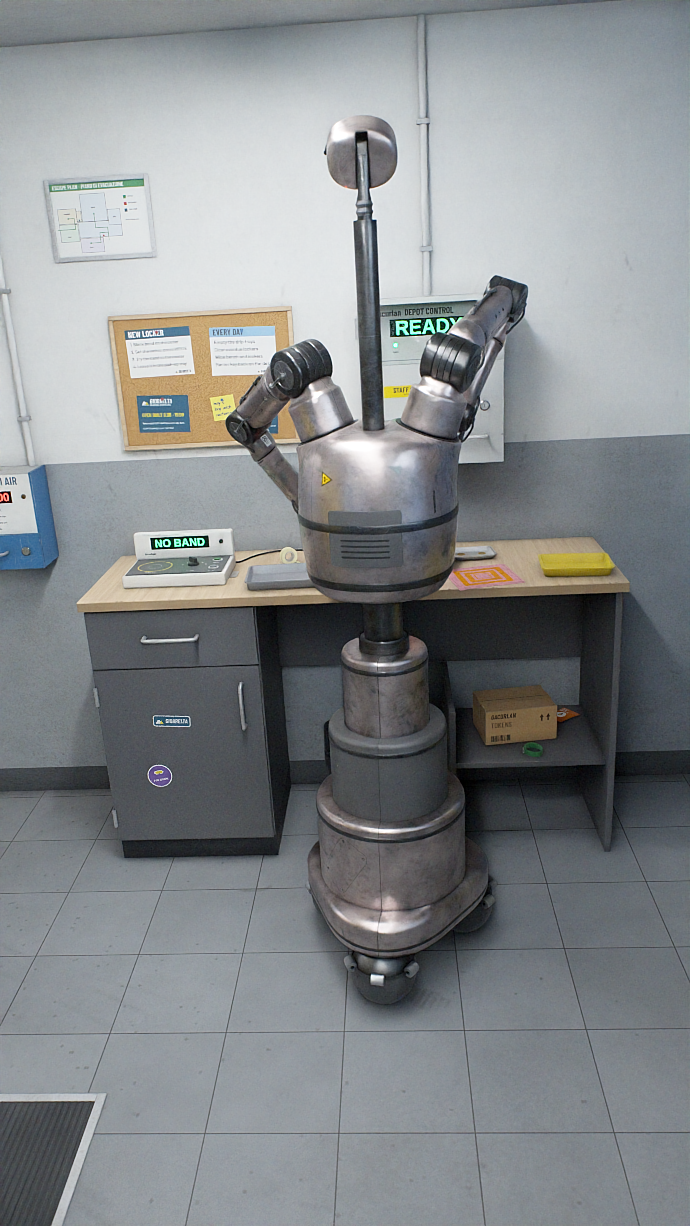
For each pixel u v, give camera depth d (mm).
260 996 2496
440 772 2385
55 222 2921
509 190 2833
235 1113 2146
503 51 2711
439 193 2844
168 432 3108
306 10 2575
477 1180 1953
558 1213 1875
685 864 2942
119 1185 1988
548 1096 2143
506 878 2925
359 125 1935
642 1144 2012
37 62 2776
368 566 2090
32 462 3161
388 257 2912
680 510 3135
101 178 2868
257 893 2922
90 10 2463
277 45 2732
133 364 3038
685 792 3343
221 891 2942
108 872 3073
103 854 3174
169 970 2612
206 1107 2166
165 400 3072
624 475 3104
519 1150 2015
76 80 2787
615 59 2705
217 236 2914
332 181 2847
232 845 3110
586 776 3279
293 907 2847
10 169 2877
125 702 2907
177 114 2805
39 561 3136
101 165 2862
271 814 3018
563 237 2870
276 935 2728
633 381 3003
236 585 2872
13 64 2780
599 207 2837
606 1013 2372
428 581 2137
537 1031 2328
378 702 2296
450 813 2378
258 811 3016
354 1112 2130
